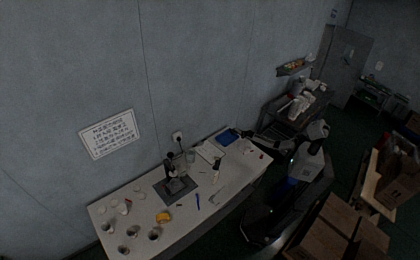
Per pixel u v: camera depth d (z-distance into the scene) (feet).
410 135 10.518
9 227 2.949
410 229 5.147
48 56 2.277
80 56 2.657
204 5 3.651
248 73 6.341
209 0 3.645
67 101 2.901
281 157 9.555
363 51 9.918
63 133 3.140
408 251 4.416
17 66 1.985
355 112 13.352
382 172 6.216
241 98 6.960
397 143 6.372
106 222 3.942
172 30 3.557
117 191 4.958
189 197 4.918
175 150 5.968
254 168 5.687
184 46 3.994
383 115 13.256
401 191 4.342
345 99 12.751
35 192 3.198
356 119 12.513
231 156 6.087
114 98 3.570
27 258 3.733
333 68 12.582
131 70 3.487
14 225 3.045
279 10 5.477
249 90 7.040
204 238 6.386
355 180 8.007
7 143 2.354
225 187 5.170
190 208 4.659
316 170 3.226
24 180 2.889
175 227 4.235
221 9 4.003
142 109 4.219
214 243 6.225
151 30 3.264
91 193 4.456
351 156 9.393
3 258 3.056
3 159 2.390
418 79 9.662
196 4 3.516
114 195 4.848
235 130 5.693
